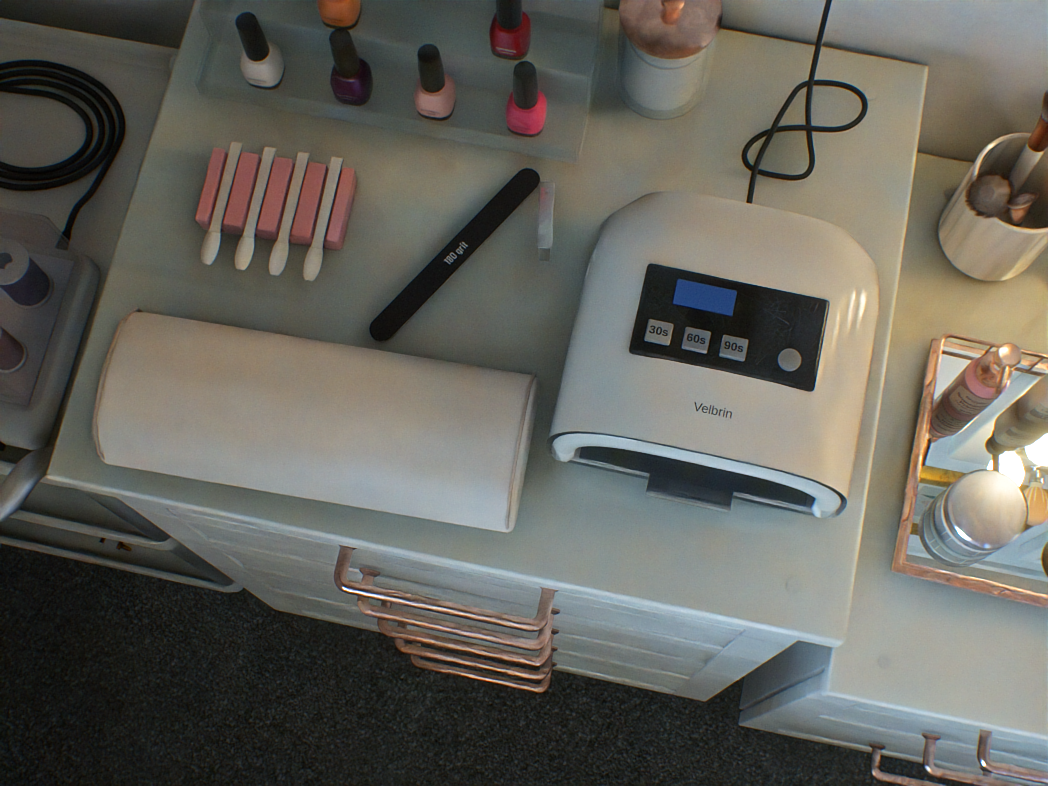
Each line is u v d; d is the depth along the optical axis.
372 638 1.854
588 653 1.502
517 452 0.933
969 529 1.052
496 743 1.812
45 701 1.841
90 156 1.226
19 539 1.747
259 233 1.031
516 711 1.822
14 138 1.239
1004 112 1.128
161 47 1.236
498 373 0.968
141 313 0.992
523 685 1.638
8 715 1.837
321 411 0.945
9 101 1.249
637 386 0.907
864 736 1.540
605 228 0.976
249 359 0.961
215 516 1.004
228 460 0.954
